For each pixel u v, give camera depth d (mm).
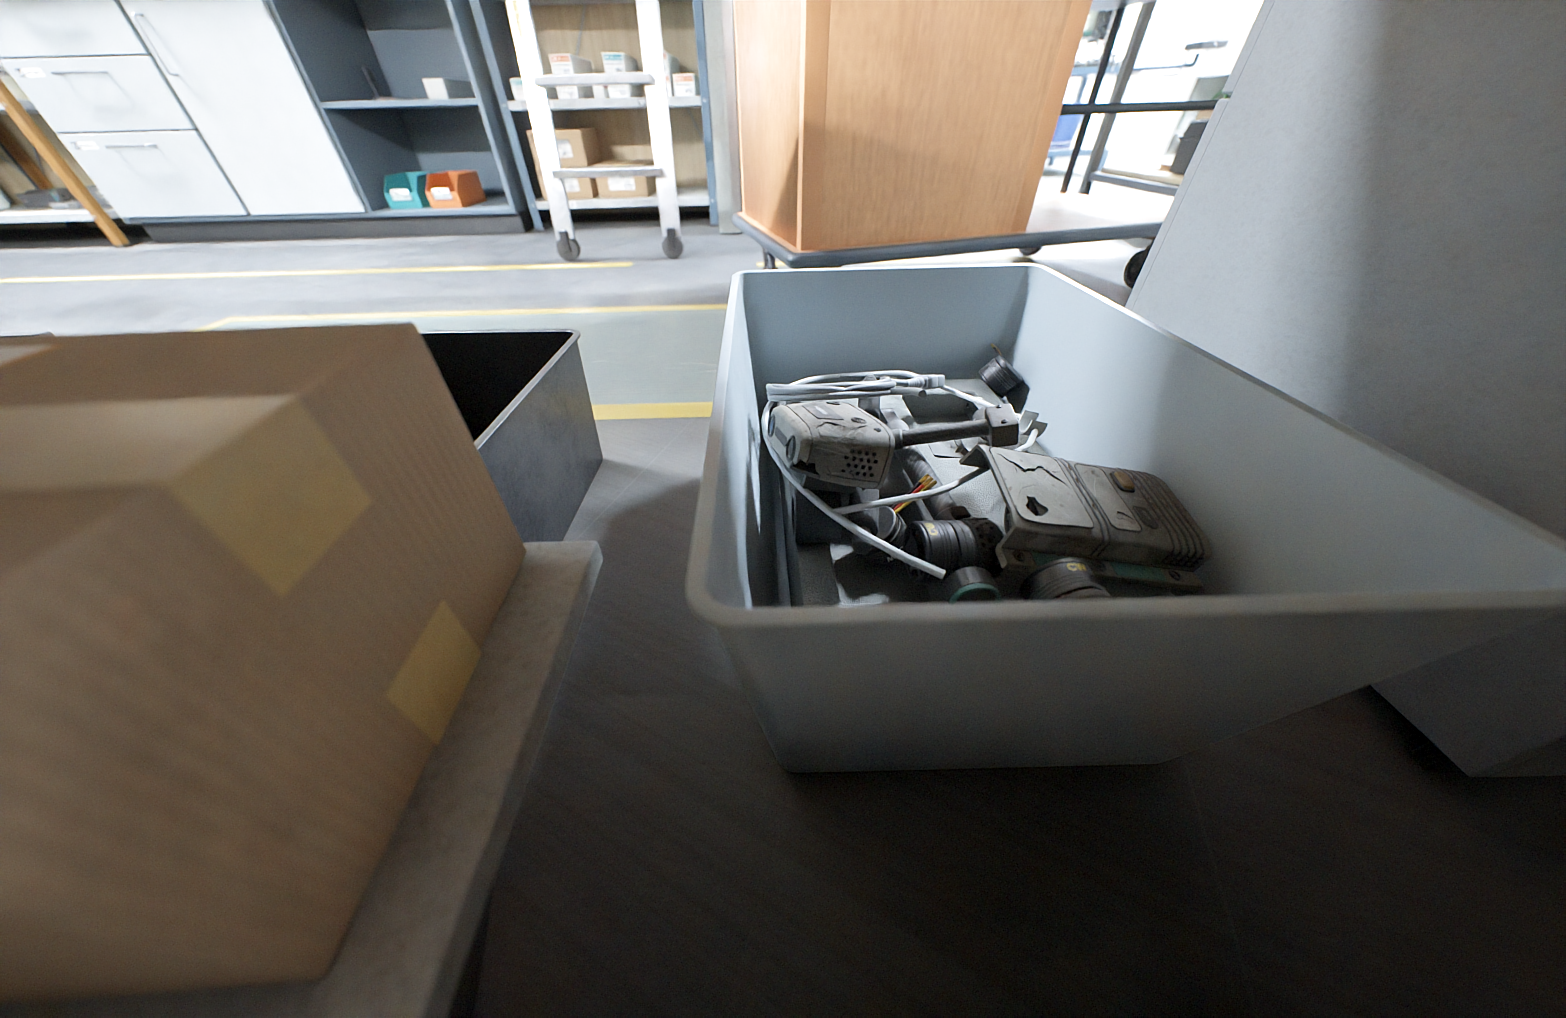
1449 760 366
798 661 228
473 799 198
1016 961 300
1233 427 357
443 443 229
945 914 318
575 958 305
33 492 117
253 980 149
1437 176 357
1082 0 858
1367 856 338
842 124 876
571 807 372
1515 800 363
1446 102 351
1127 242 1846
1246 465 346
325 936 157
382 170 2210
